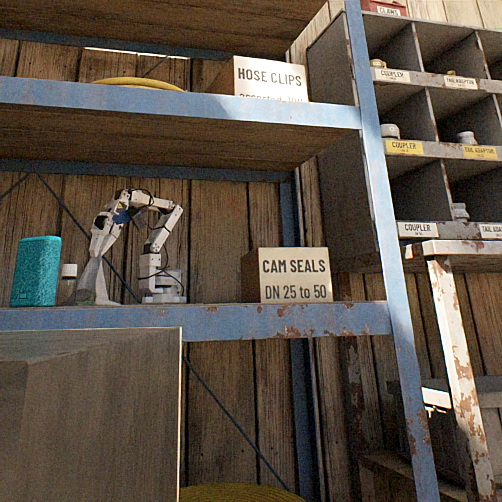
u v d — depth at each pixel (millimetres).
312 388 1394
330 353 1507
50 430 124
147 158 1508
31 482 112
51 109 1141
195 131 1299
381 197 1129
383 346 1557
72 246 1448
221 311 945
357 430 1383
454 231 1426
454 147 1550
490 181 1670
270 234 1615
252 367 1437
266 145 1424
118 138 1335
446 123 1904
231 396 1392
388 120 1816
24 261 979
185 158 1517
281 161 1570
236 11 1596
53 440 126
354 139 1519
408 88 1641
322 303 1007
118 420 200
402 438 1300
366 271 1553
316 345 1508
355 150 1507
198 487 1142
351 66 1587
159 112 1083
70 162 1518
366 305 1021
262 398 1409
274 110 1159
